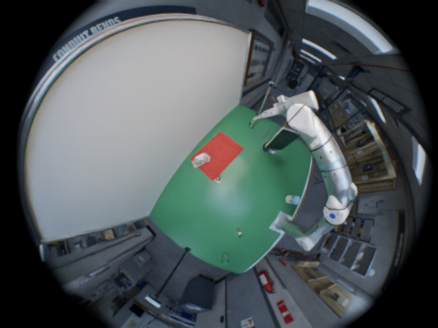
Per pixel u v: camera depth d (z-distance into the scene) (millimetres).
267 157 780
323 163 150
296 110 180
